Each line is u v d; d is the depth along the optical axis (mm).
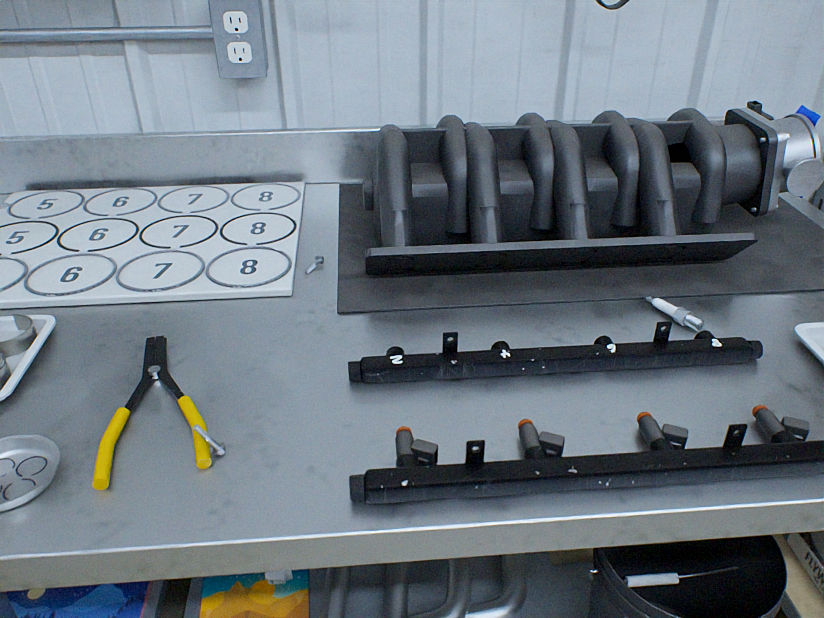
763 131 908
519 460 583
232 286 848
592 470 573
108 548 534
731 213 1049
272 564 556
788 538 1538
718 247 865
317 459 615
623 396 688
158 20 1046
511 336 778
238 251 928
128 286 843
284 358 743
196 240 956
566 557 1385
